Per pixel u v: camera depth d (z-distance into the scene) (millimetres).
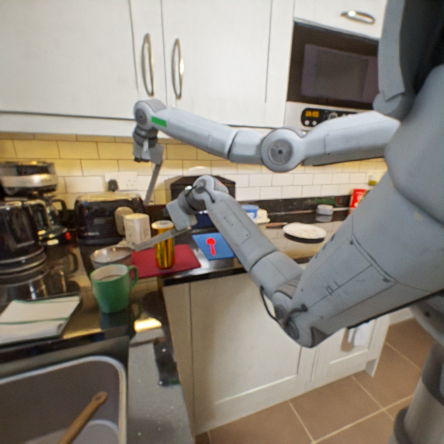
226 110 906
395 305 217
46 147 1032
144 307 608
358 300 227
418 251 156
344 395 1338
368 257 193
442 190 124
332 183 1637
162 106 634
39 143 1020
